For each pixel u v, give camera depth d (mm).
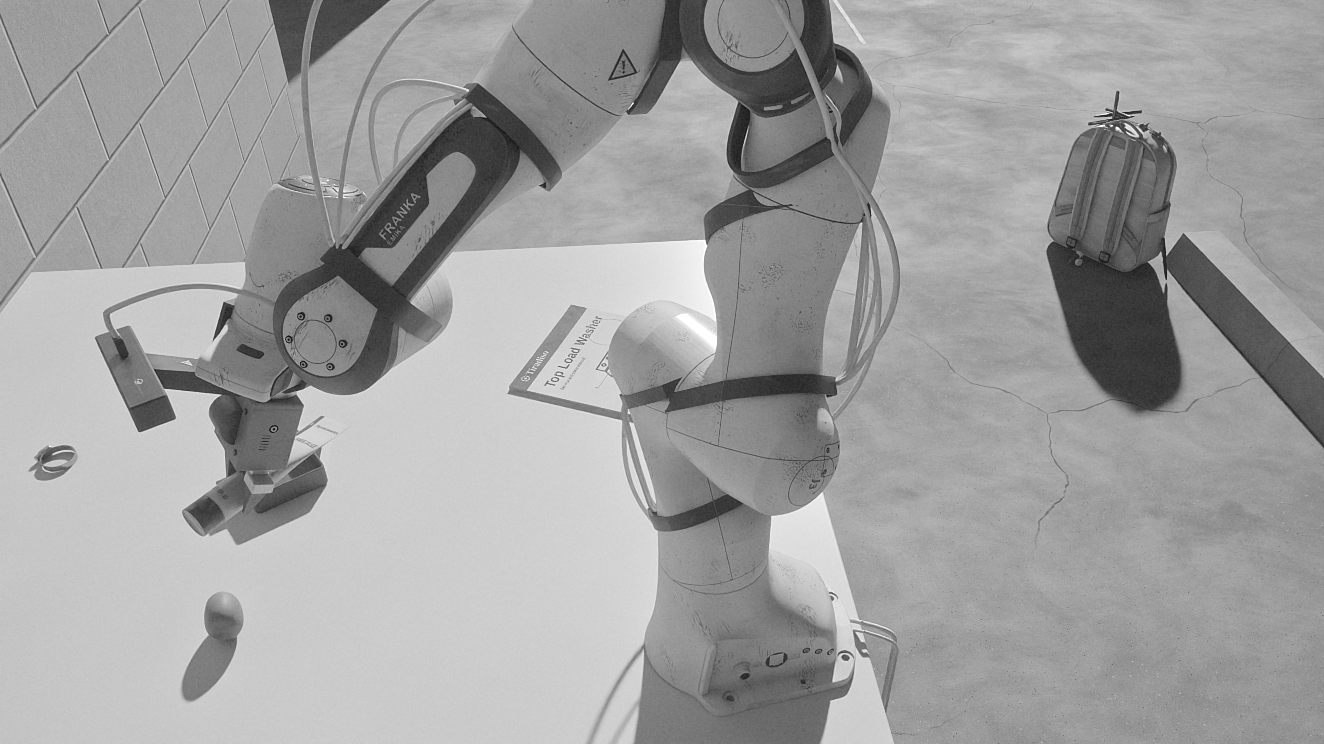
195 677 1088
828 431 831
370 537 1244
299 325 781
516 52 771
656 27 765
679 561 978
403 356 847
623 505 1282
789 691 1055
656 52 782
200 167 2773
